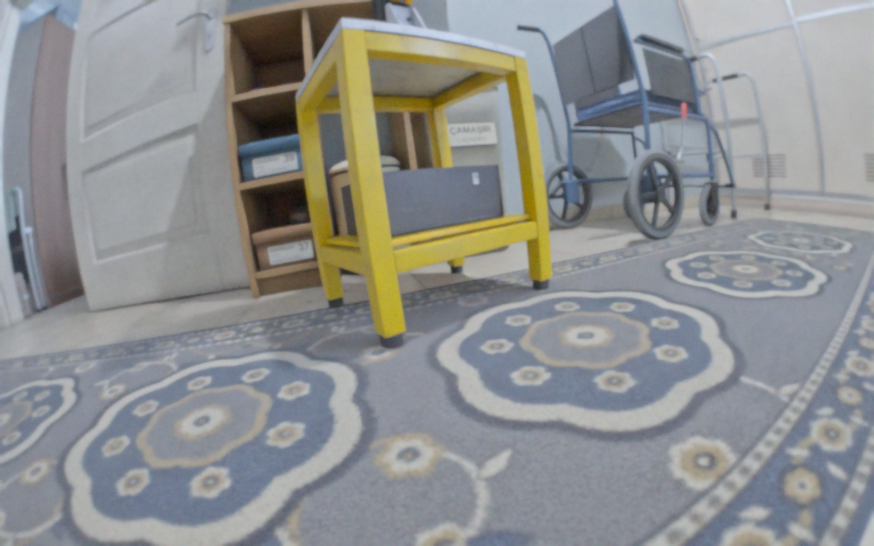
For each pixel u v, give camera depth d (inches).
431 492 8.40
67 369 16.94
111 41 31.62
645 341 14.71
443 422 11.73
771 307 14.05
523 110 22.48
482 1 50.86
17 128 39.78
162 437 10.70
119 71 33.29
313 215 26.21
